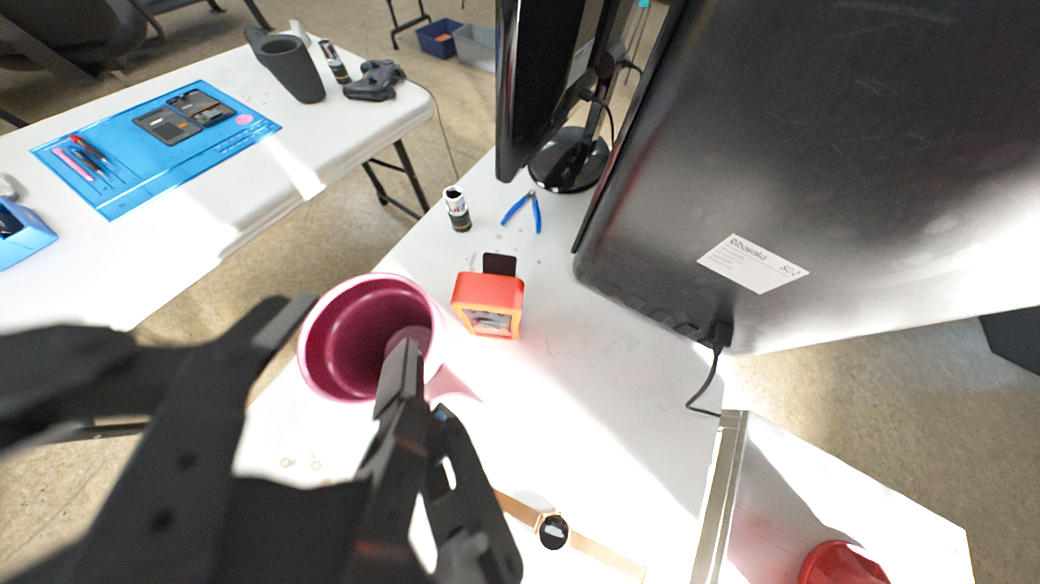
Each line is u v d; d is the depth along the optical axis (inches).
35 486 25.19
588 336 14.82
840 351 44.89
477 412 10.88
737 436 15.67
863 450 37.71
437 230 16.63
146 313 13.82
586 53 11.77
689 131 5.85
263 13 72.13
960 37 3.16
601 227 10.27
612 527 11.15
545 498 11.36
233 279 37.63
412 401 3.45
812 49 3.92
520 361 13.82
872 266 6.18
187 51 60.50
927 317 6.48
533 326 14.70
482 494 3.12
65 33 26.38
